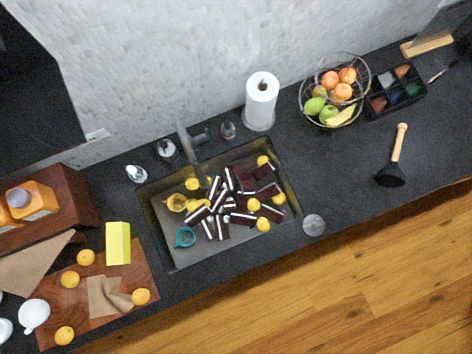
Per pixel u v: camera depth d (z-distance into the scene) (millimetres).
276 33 1158
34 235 1271
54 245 1342
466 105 1587
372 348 2212
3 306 1430
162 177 1539
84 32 818
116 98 1130
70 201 1294
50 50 827
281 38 1200
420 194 1512
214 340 2222
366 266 2304
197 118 1531
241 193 1632
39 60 834
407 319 2243
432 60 1628
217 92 1377
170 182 1664
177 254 1692
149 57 1003
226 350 2211
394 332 2229
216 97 1415
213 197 1693
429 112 1581
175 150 1454
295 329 2233
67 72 922
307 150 1549
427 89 1501
